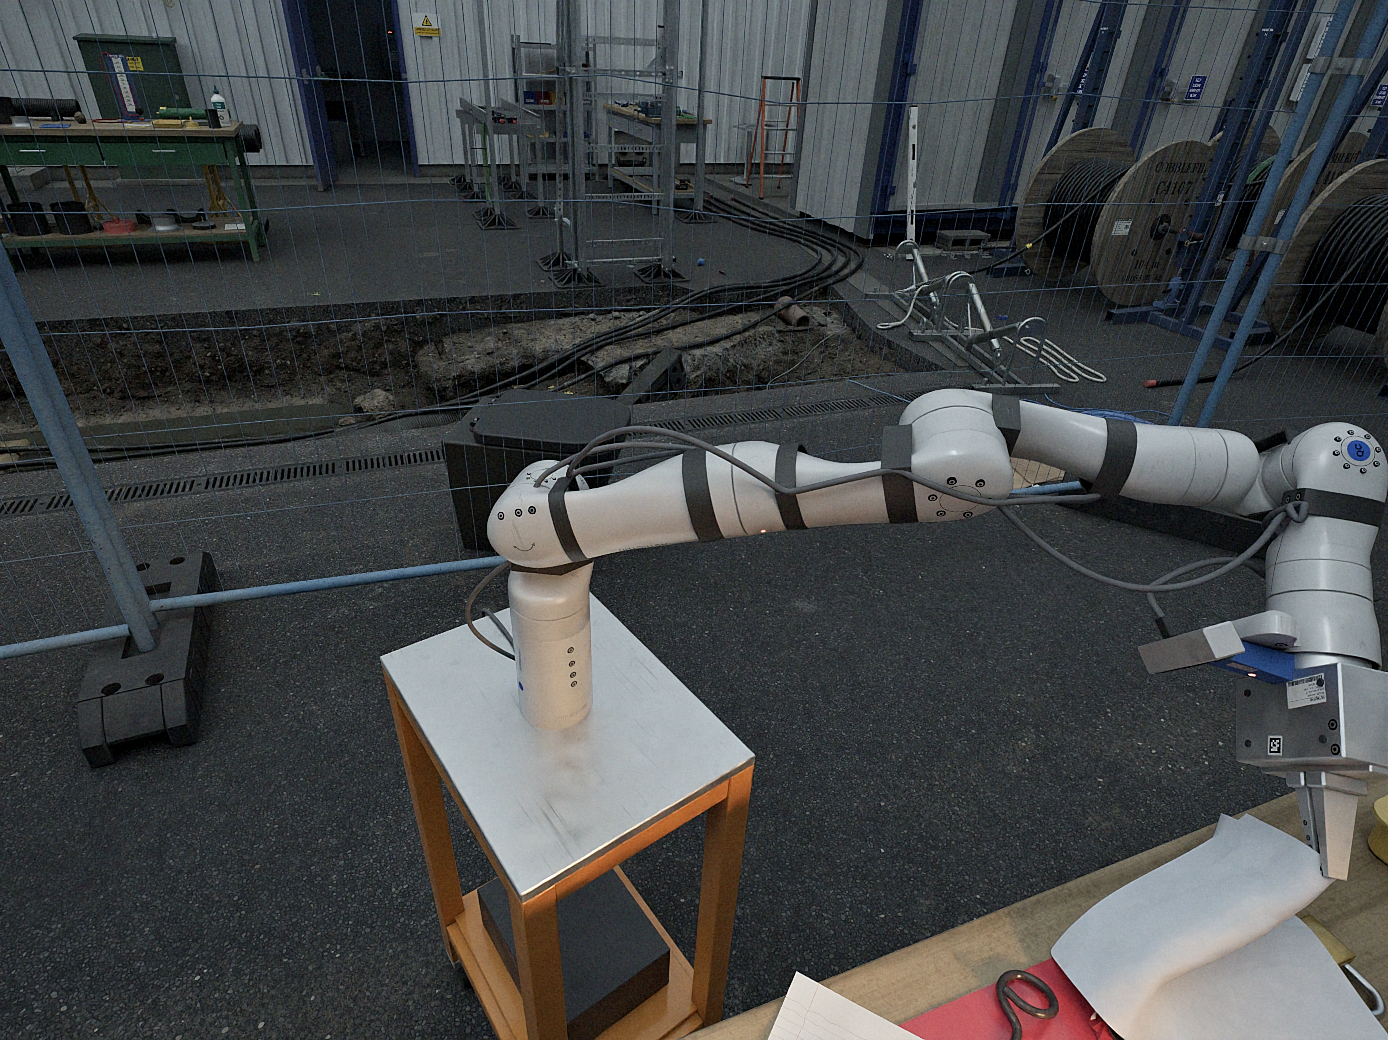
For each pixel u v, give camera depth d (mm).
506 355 4958
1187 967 579
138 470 3014
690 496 718
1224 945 579
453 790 895
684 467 729
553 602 841
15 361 1590
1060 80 6656
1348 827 577
